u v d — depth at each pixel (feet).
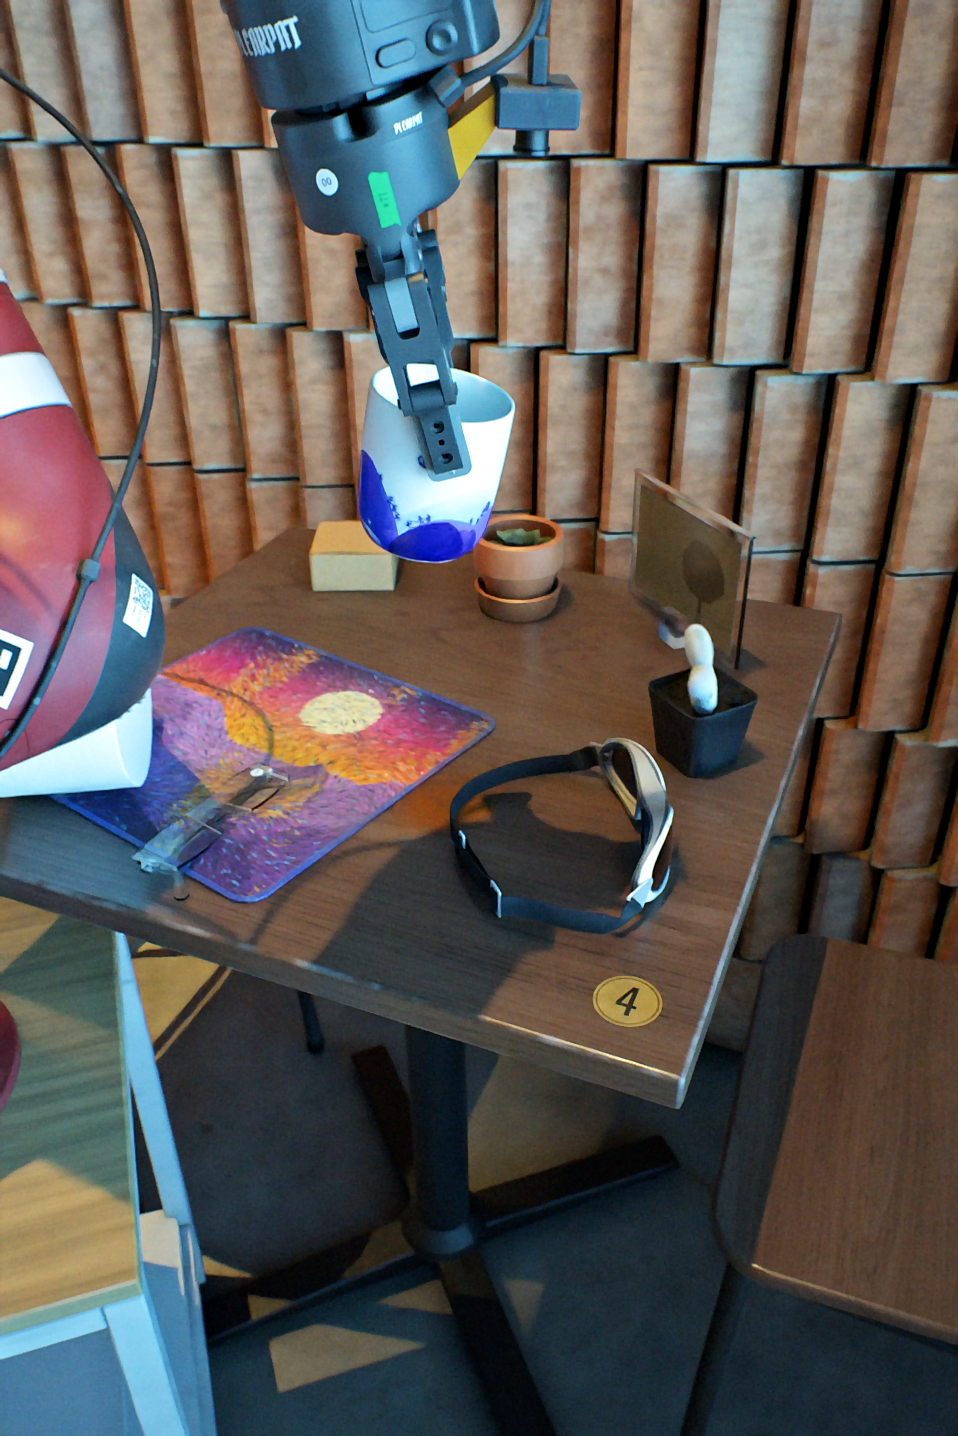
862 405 3.558
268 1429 3.840
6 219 4.496
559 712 3.070
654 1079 2.045
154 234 4.249
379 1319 4.156
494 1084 5.052
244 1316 4.069
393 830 2.641
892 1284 2.695
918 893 4.387
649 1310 4.172
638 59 3.313
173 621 3.554
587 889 2.457
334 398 4.332
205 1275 4.309
